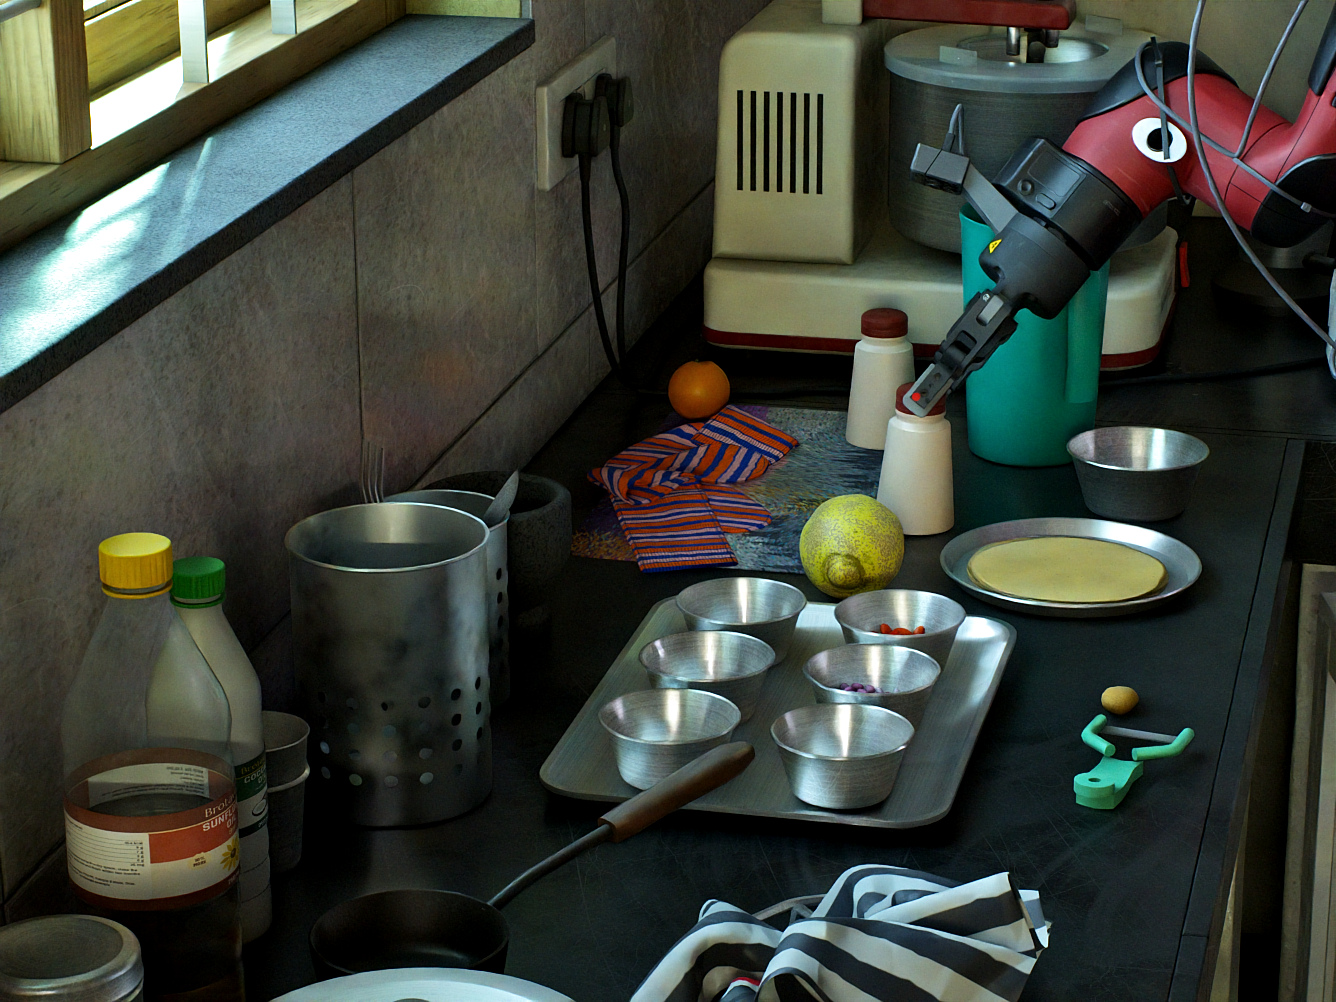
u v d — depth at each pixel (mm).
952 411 2835
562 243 2758
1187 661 2288
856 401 2731
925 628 2288
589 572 2463
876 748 2092
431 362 2426
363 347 2270
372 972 1696
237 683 1838
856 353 2727
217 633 1835
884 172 3095
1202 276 3247
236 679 1838
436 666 2008
